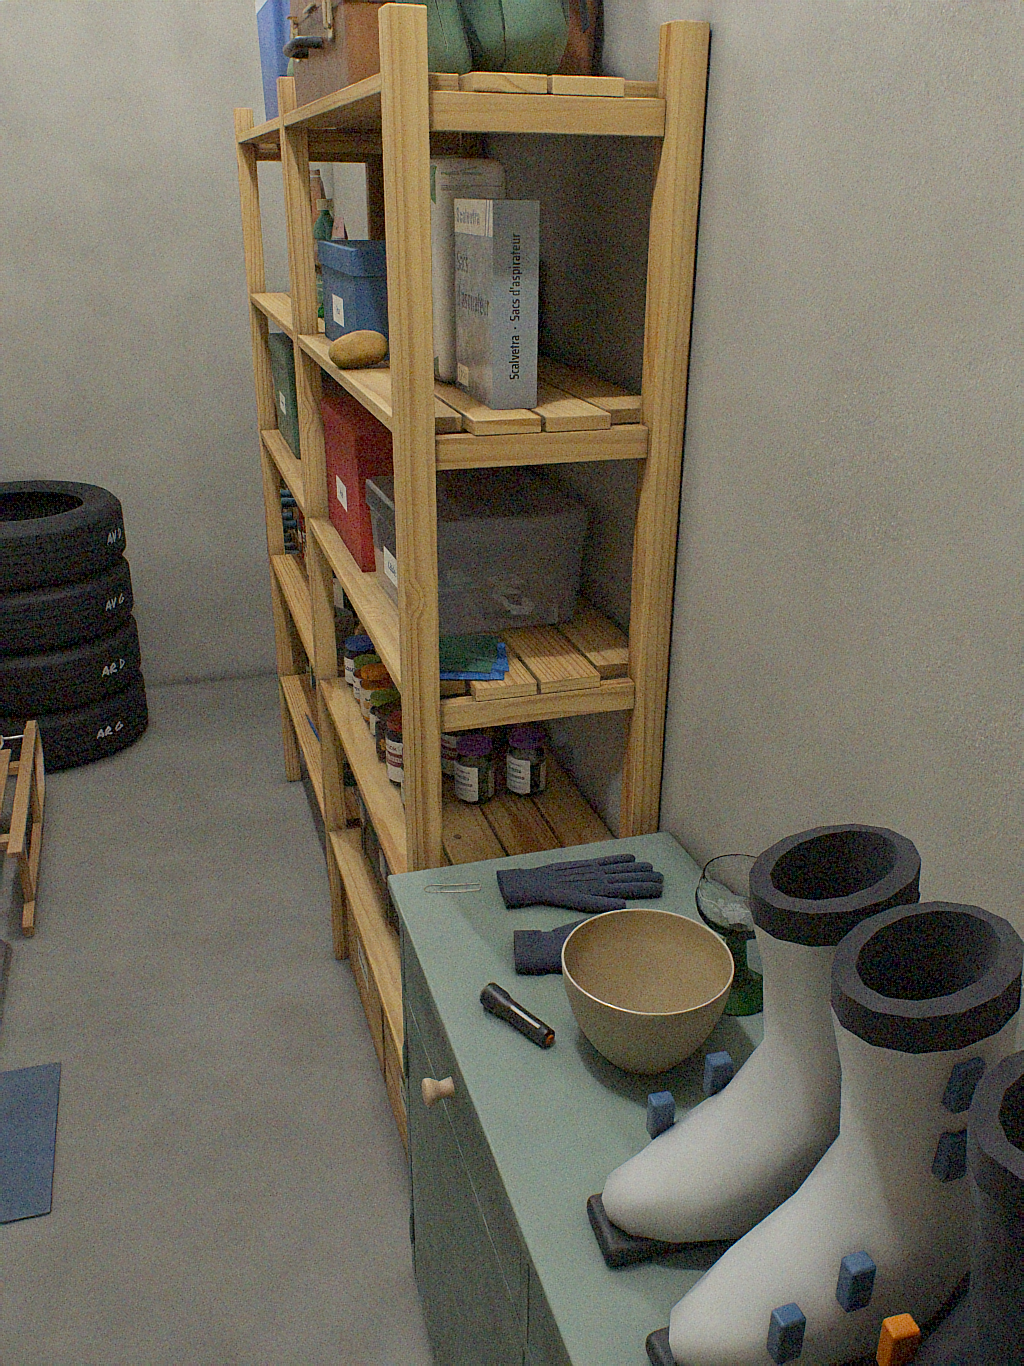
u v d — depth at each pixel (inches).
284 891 120.34
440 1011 51.63
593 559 73.86
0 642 135.60
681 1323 35.13
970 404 38.33
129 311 149.28
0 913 116.19
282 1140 88.95
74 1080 94.67
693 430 58.18
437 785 62.38
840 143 43.64
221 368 155.34
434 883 61.10
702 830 62.46
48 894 119.38
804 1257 34.84
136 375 152.46
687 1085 47.51
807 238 46.48
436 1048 56.08
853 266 43.72
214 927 114.37
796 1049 37.74
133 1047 98.36
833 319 45.36
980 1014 30.65
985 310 37.16
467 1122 50.72
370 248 72.96
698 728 61.51
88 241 144.84
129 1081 94.63
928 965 34.48
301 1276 77.88
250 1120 90.82
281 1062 96.86
